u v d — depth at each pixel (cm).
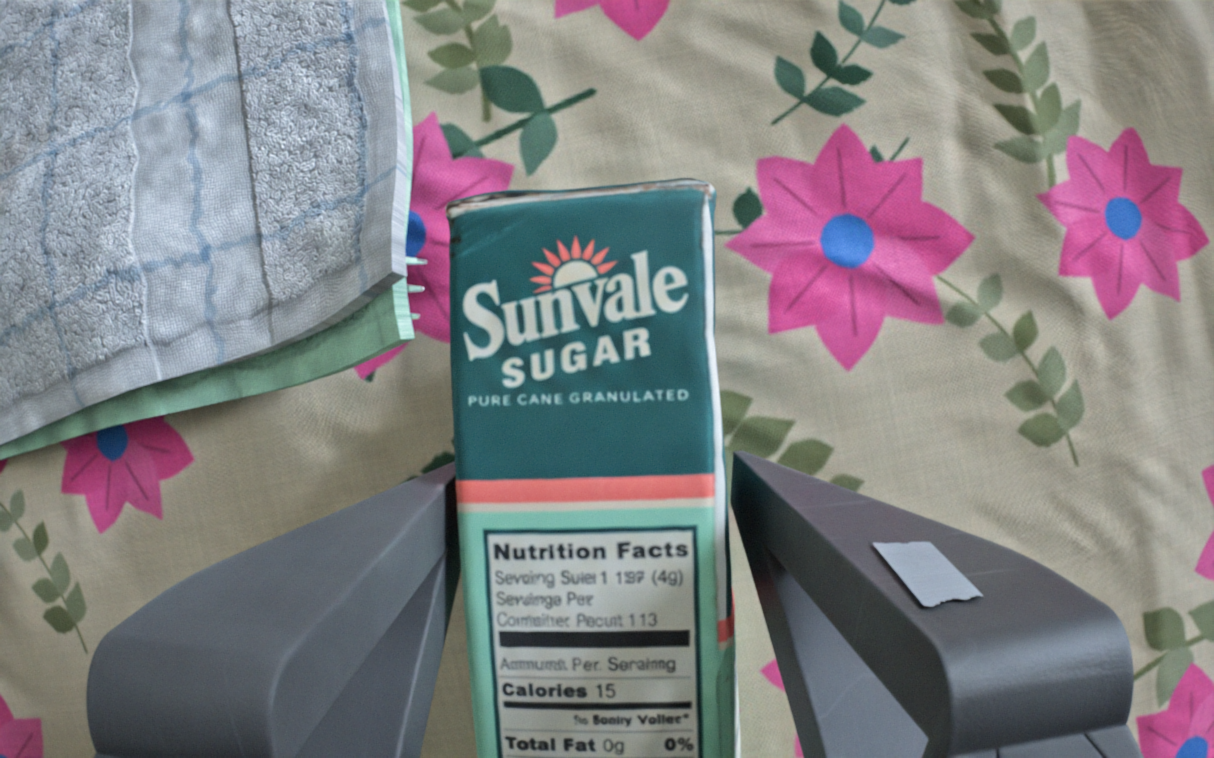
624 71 21.5
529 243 12.5
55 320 20.5
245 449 22.1
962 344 21.0
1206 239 20.5
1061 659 7.0
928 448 21.1
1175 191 20.6
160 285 20.3
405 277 19.7
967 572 8.7
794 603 12.1
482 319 12.5
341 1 21.2
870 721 10.7
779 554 12.0
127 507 22.4
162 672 6.9
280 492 22.1
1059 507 20.8
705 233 12.4
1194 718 20.5
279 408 22.1
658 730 12.3
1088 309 20.8
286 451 22.0
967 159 21.0
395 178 19.8
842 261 21.2
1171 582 20.6
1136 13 20.7
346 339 20.3
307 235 20.6
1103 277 20.8
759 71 21.3
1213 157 20.5
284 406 22.1
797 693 11.5
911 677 7.7
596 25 21.6
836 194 21.2
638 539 12.4
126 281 20.2
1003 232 20.9
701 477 12.3
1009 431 20.9
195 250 20.6
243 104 21.3
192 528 22.2
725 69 21.4
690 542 12.3
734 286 21.4
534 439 12.5
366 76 21.0
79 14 21.7
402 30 21.9
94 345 20.3
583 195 12.5
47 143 21.3
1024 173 20.9
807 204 21.3
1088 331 20.8
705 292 12.3
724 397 21.4
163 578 22.3
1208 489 20.5
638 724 12.3
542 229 12.4
